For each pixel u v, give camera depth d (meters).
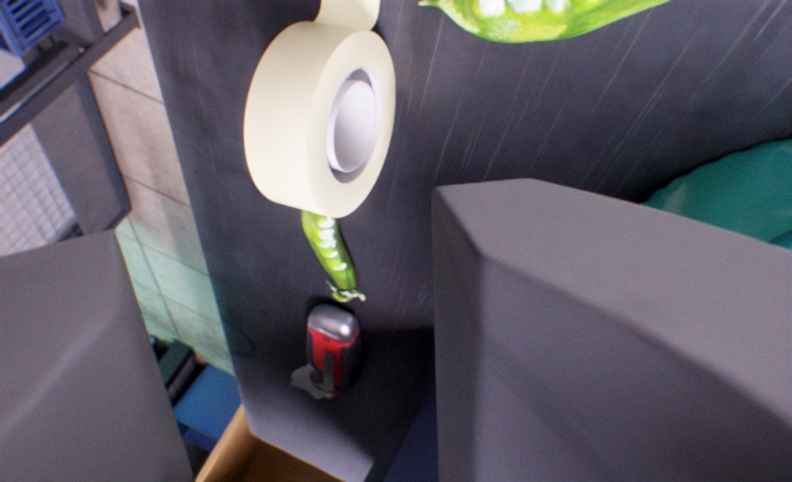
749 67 0.147
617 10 0.140
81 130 2.091
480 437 0.057
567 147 0.190
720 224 0.149
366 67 0.177
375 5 0.176
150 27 0.229
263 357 0.488
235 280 0.387
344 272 0.297
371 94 0.186
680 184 0.176
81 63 1.558
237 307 0.424
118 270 0.052
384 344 0.368
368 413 0.487
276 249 0.329
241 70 0.227
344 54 0.164
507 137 0.197
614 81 0.165
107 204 2.464
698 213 0.158
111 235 0.062
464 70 0.184
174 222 2.646
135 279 3.480
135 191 2.567
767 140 0.160
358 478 0.690
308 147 0.158
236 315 0.438
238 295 0.405
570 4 0.141
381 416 0.479
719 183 0.161
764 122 0.157
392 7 0.177
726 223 0.148
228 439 1.695
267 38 0.208
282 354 0.462
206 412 4.033
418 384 0.312
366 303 0.334
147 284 3.460
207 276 2.978
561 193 0.063
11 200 2.207
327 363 0.368
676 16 0.145
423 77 0.192
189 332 3.853
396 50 0.189
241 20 0.206
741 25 0.141
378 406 0.463
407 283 0.298
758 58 0.145
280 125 0.158
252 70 0.224
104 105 2.128
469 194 0.065
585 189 0.201
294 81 0.157
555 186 0.066
